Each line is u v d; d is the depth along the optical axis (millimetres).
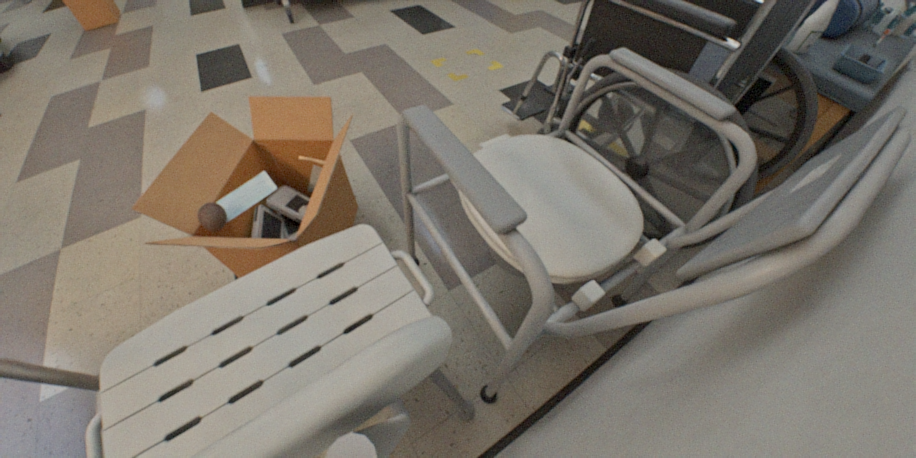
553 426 539
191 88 1754
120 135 1477
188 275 1011
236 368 449
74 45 2195
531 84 1220
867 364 131
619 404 386
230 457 104
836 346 162
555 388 829
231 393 427
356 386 122
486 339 910
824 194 197
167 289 976
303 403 116
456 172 396
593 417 416
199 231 734
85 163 1346
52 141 1448
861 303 176
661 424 250
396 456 727
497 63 1983
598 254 563
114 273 1004
